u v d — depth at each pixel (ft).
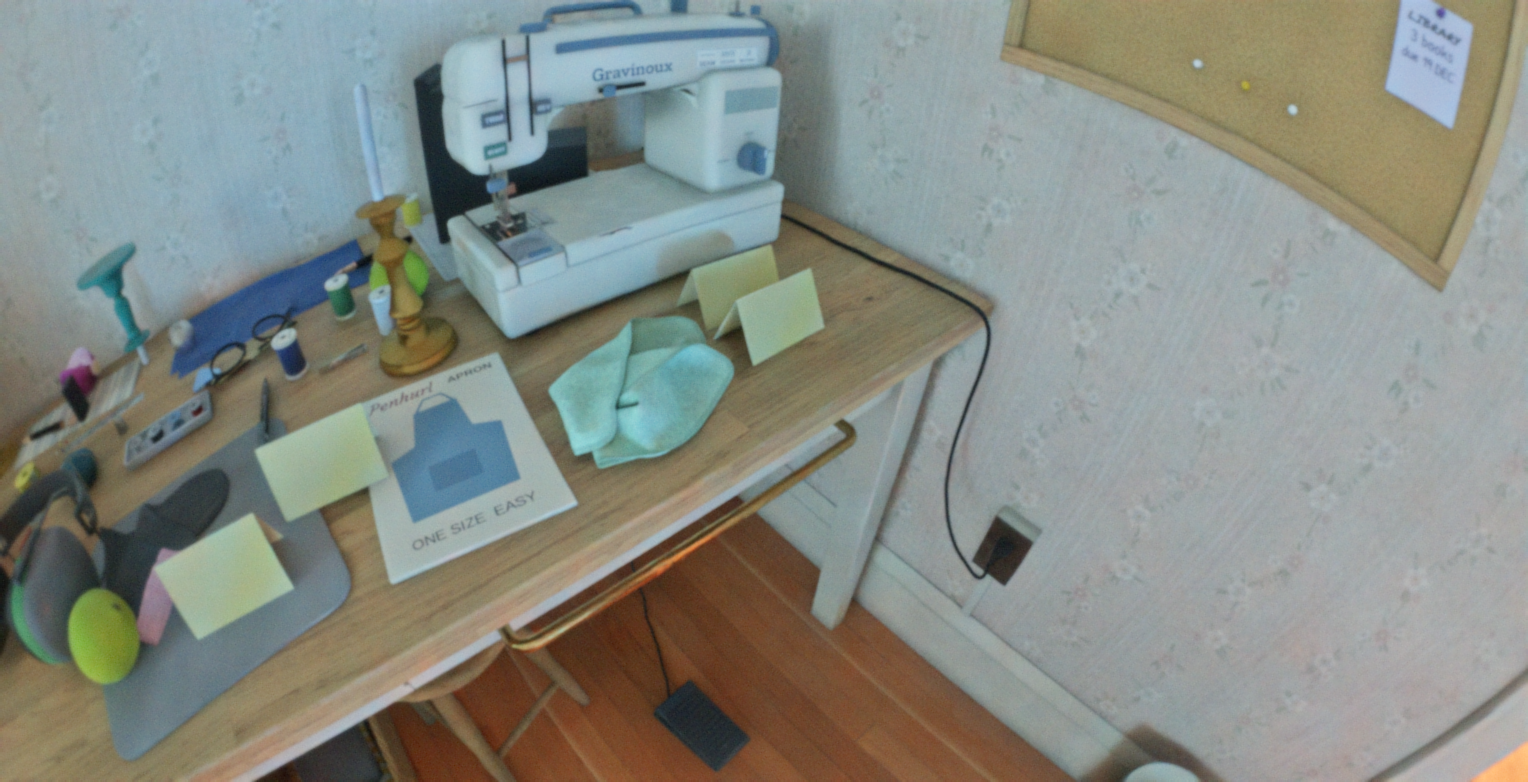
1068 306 2.074
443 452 1.392
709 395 1.668
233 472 1.220
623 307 1.978
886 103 2.263
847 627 3.780
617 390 1.551
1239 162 1.351
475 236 1.747
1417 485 1.148
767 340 1.816
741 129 1.976
